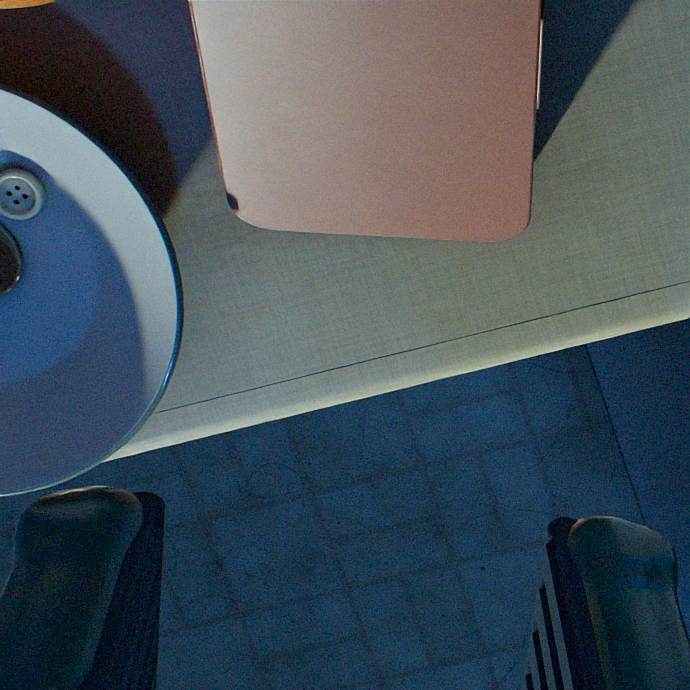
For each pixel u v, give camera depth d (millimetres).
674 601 169
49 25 432
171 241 427
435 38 383
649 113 447
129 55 435
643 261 462
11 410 457
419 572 1551
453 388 1484
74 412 452
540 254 460
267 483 1511
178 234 454
